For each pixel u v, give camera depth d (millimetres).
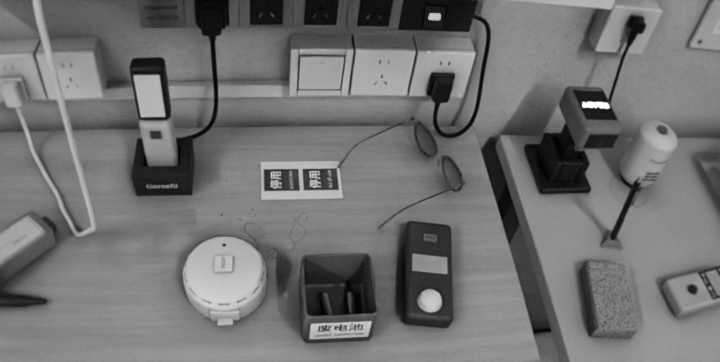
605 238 937
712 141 1127
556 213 965
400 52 882
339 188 920
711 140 1128
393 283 831
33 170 876
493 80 991
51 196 851
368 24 833
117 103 935
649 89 1042
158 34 849
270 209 884
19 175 867
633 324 817
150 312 761
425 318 777
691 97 1069
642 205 998
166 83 761
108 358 714
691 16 921
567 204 980
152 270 799
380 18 830
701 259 939
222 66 908
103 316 748
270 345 755
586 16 907
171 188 866
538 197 982
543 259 907
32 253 766
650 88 1041
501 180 1192
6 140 906
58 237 810
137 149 866
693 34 947
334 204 902
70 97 866
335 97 983
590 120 868
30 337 714
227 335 756
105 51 857
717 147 1118
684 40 960
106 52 859
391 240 874
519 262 1437
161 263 807
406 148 988
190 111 968
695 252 947
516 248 1388
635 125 1112
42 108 920
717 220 997
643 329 847
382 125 1043
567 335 830
